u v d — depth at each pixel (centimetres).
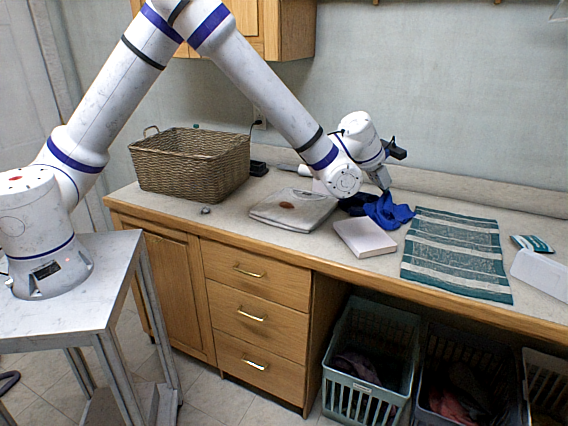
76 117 86.2
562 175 117.6
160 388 145.4
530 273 89.7
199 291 137.6
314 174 101.6
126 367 85.5
